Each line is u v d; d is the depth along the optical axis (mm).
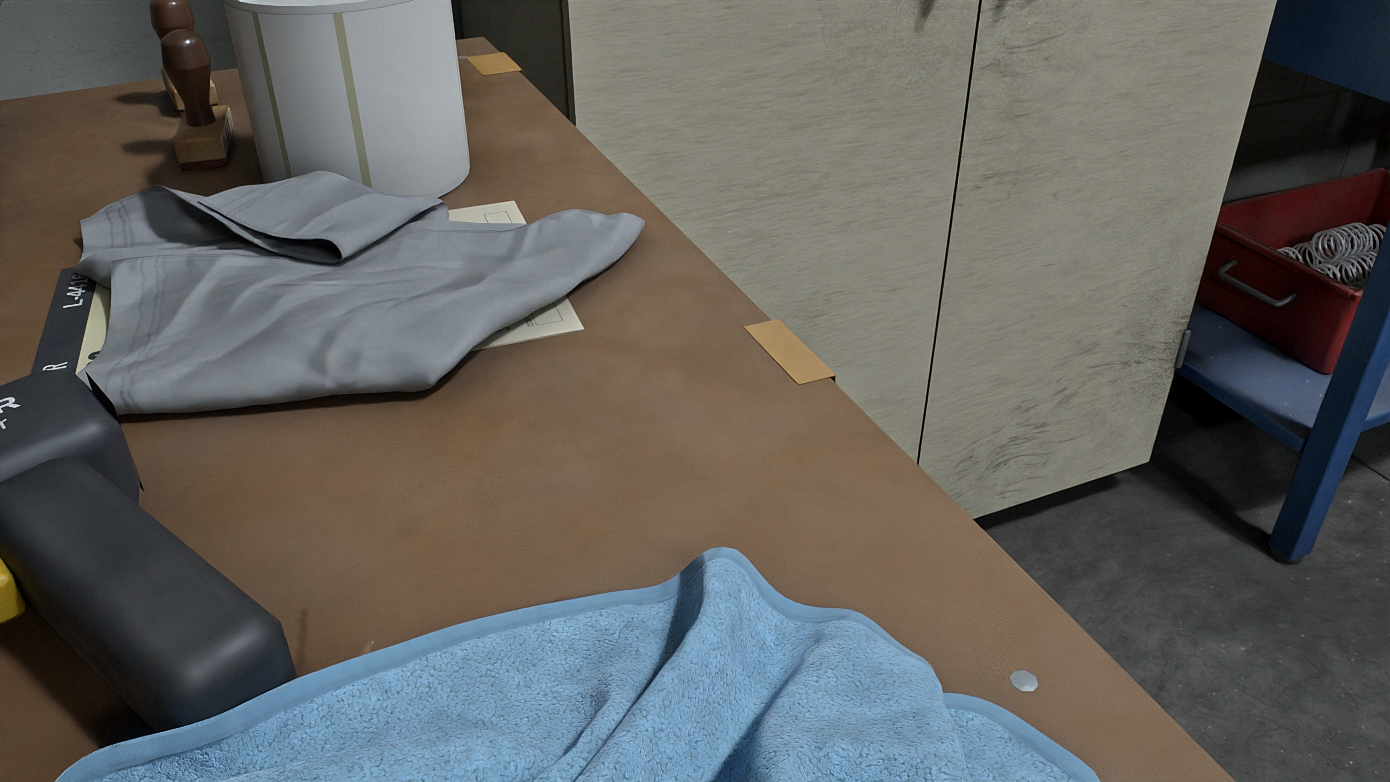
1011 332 1394
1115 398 1556
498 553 333
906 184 1201
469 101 691
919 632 304
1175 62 1271
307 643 302
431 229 501
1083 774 256
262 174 561
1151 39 1237
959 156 1215
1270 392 1589
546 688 285
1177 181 1377
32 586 283
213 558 331
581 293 473
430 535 340
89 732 276
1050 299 1392
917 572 324
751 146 1096
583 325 450
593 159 605
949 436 1450
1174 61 1269
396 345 396
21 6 1171
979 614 310
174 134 648
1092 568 1566
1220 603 1503
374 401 404
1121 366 1524
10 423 319
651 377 416
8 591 287
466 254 480
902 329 1313
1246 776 1263
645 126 1037
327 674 279
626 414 395
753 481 362
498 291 428
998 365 1417
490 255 482
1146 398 1587
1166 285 1473
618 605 309
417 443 381
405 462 372
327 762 233
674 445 379
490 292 426
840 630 289
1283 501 1688
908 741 240
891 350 1323
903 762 232
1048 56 1190
